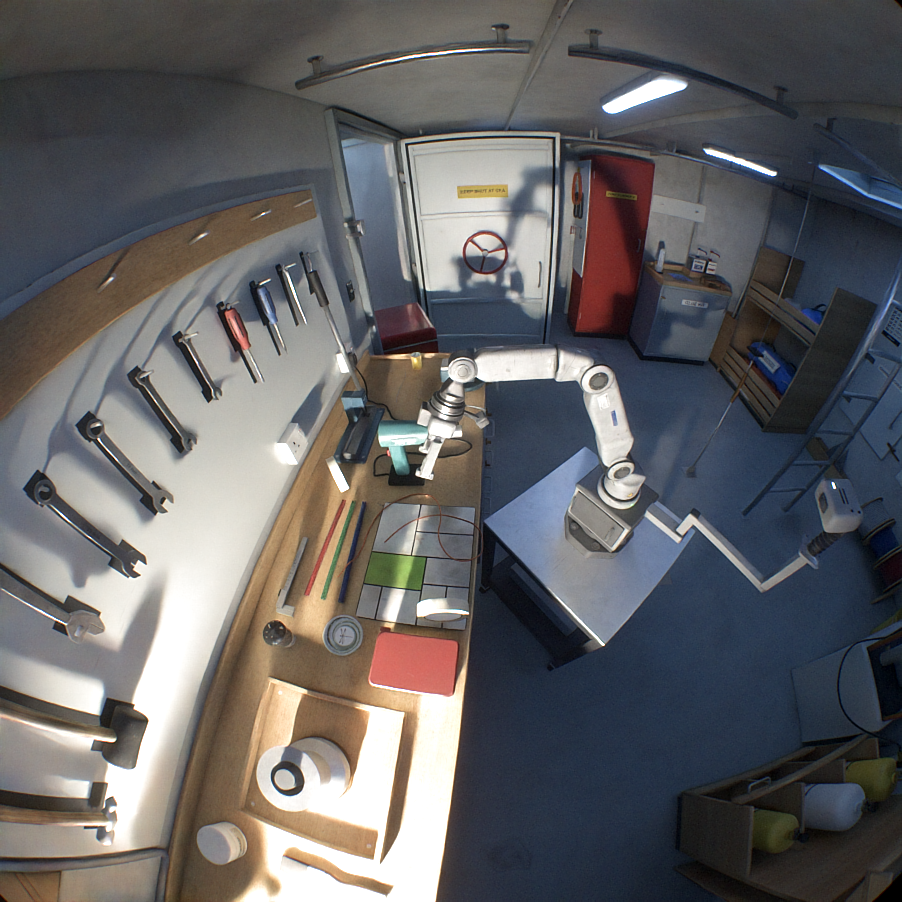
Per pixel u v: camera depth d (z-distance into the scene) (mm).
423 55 421
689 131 978
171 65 233
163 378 458
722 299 2224
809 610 1026
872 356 1110
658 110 792
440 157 1641
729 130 730
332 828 333
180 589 477
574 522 961
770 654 964
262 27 239
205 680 501
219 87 380
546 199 1752
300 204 747
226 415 632
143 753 275
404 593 716
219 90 385
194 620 496
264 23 230
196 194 453
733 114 497
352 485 971
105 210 279
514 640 1346
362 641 639
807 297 1722
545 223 1873
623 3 195
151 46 155
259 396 745
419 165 1692
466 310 2444
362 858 279
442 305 2438
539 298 2273
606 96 750
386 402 1253
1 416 176
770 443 1948
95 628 267
